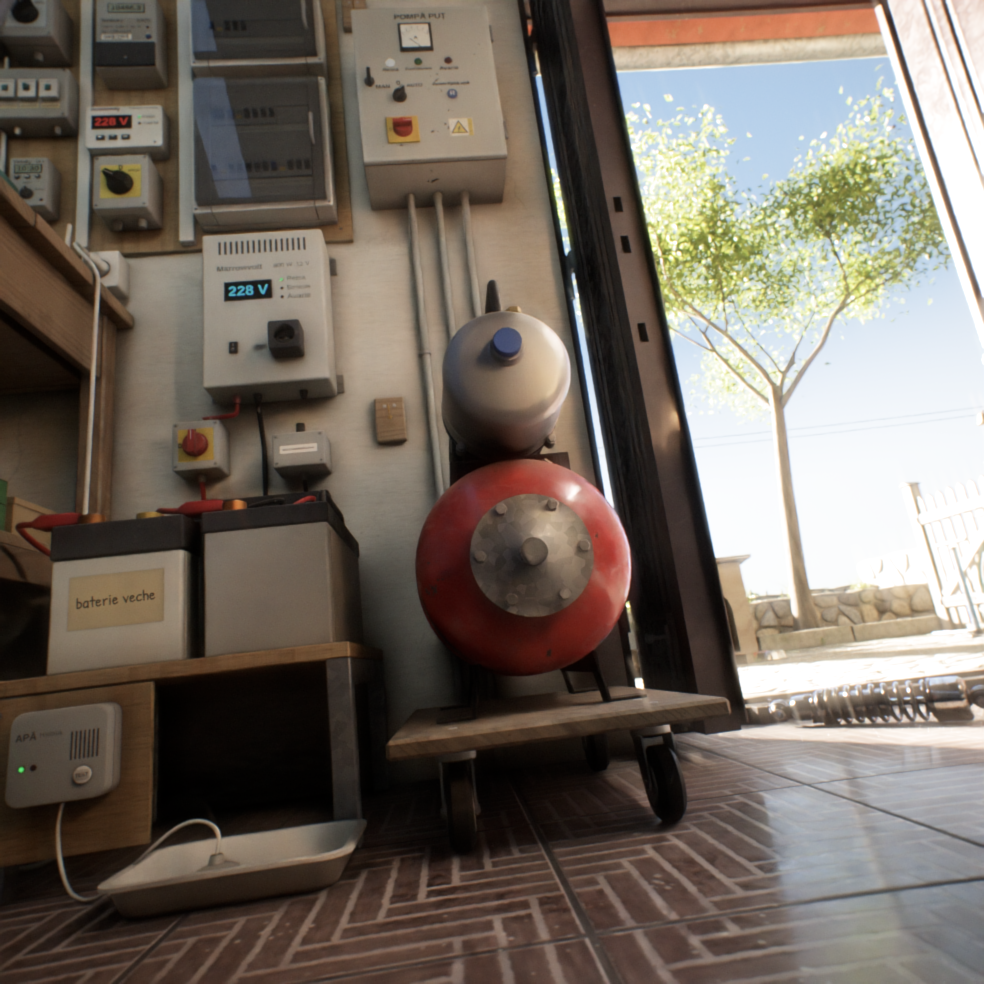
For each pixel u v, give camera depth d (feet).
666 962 1.377
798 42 8.556
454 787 2.347
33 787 2.441
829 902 1.579
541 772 3.773
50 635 2.856
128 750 2.590
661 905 1.670
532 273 4.923
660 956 1.406
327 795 3.866
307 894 2.100
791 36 8.474
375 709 3.912
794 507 20.230
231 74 5.010
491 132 4.620
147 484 4.345
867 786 2.602
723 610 3.671
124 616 2.890
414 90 4.674
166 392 4.517
